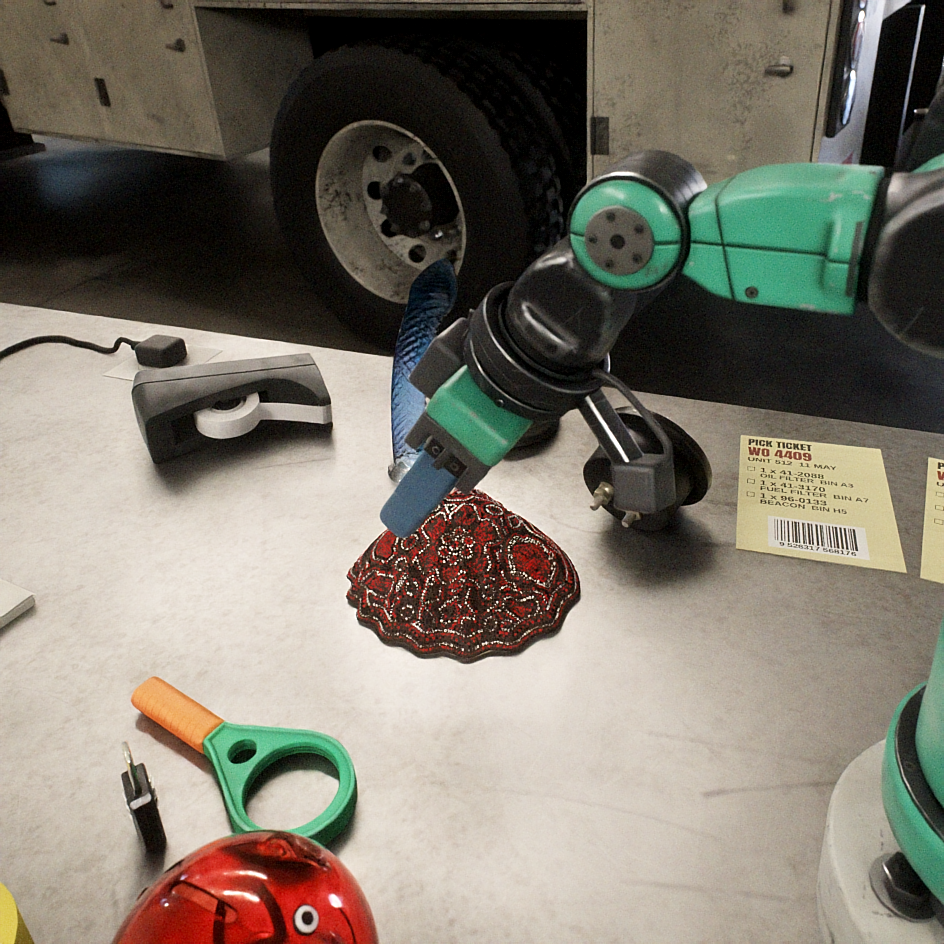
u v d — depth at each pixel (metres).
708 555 0.593
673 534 0.614
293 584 0.590
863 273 0.257
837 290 0.262
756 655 0.513
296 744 0.464
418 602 0.542
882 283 0.249
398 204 2.864
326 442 0.749
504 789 0.444
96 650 0.548
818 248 0.262
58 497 0.699
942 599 0.547
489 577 0.545
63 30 3.259
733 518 0.627
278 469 0.716
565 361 0.318
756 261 0.272
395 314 2.928
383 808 0.439
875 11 2.203
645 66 2.141
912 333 0.251
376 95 2.585
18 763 0.478
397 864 0.414
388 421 0.775
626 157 0.302
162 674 0.527
